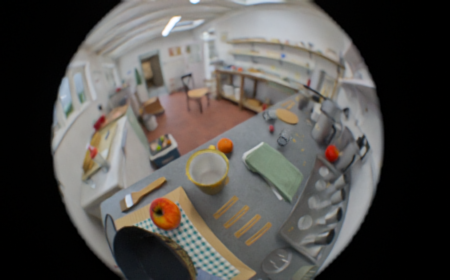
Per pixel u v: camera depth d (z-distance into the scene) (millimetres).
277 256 97
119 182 304
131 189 233
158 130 1950
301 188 218
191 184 262
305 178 237
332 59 424
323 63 686
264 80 1421
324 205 148
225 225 181
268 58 1525
